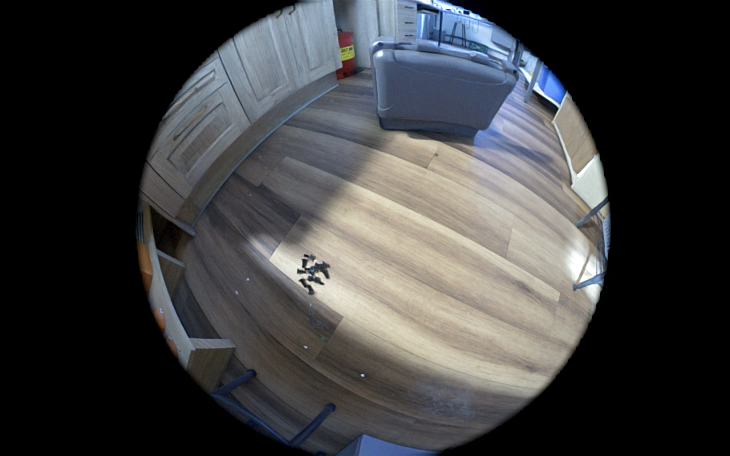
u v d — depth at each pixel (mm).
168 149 319
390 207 580
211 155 528
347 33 769
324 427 291
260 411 295
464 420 272
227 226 591
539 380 272
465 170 633
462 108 486
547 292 413
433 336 414
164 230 622
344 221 568
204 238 576
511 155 673
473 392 319
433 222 551
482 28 1644
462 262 493
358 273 500
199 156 478
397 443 255
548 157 682
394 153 680
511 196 578
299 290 485
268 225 579
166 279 408
